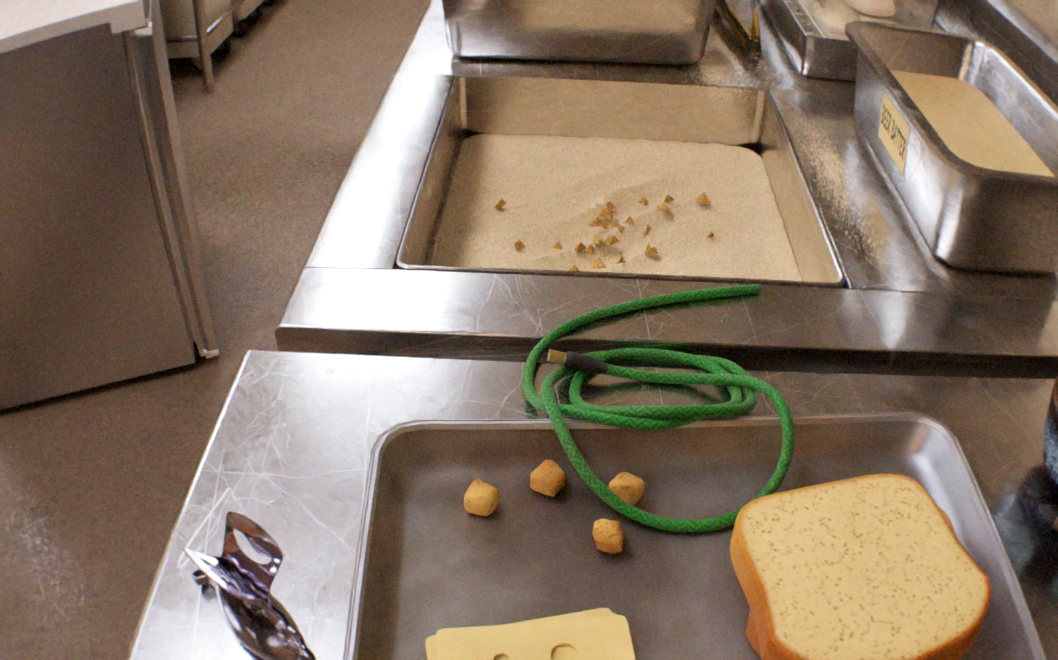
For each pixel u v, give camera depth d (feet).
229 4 10.899
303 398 1.752
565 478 1.559
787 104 2.917
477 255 2.585
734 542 1.347
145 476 5.479
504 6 2.975
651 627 1.353
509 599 1.392
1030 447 1.661
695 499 1.563
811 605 1.223
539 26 3.025
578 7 2.971
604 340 1.921
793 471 1.616
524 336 1.924
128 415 5.917
